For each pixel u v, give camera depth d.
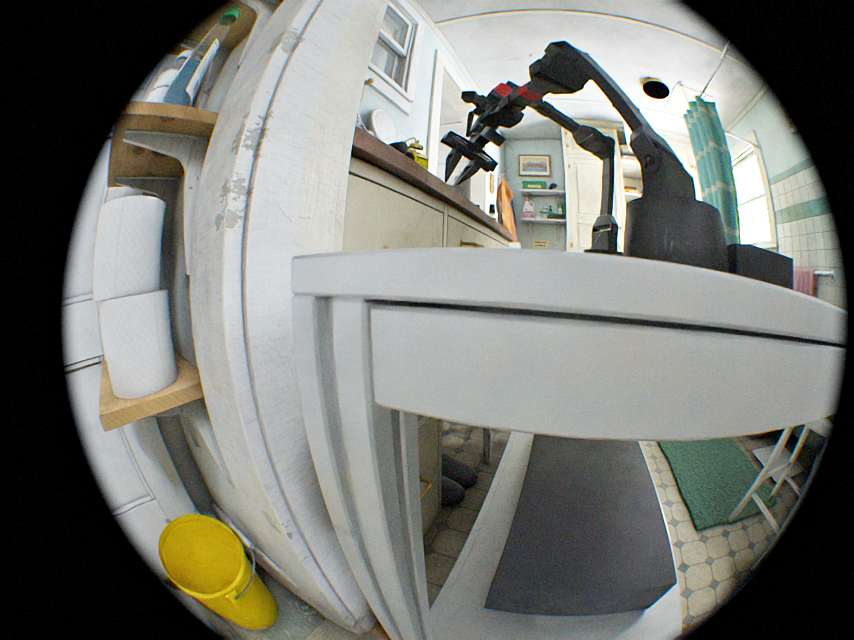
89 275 0.140
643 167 0.222
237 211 0.158
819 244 0.439
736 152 1.237
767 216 1.084
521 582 0.279
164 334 0.184
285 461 0.210
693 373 0.063
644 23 0.612
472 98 0.674
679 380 0.065
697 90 1.006
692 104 0.883
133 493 0.176
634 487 0.458
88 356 0.140
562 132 2.359
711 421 0.061
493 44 1.298
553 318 0.077
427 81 1.228
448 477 0.854
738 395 0.056
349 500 0.121
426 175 0.459
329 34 0.161
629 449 0.607
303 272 0.101
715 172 0.915
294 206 0.206
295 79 0.157
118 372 0.118
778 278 0.151
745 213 1.443
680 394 0.065
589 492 0.475
